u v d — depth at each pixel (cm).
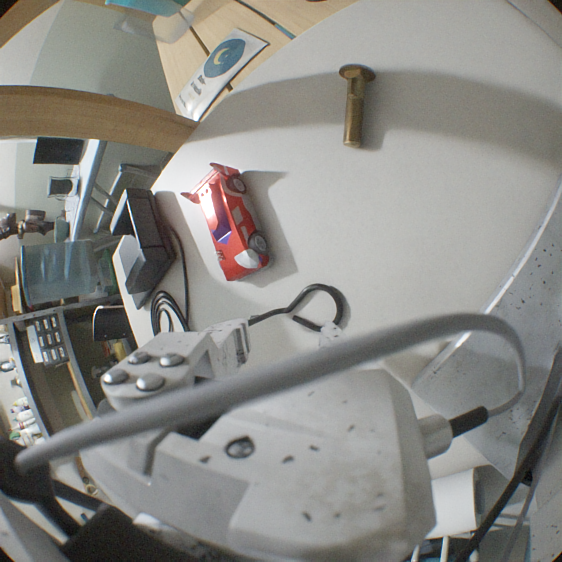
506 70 5.7
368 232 13.2
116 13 23.5
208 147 18.9
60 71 29.5
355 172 12.9
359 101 10.7
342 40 10.9
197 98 23.5
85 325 144.4
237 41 19.3
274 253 16.8
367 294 13.8
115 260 33.9
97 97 12.3
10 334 70.4
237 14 18.9
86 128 13.9
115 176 94.9
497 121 7.5
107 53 35.9
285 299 16.9
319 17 14.2
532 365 7.5
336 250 14.4
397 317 13.0
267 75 14.6
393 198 12.1
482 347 9.4
